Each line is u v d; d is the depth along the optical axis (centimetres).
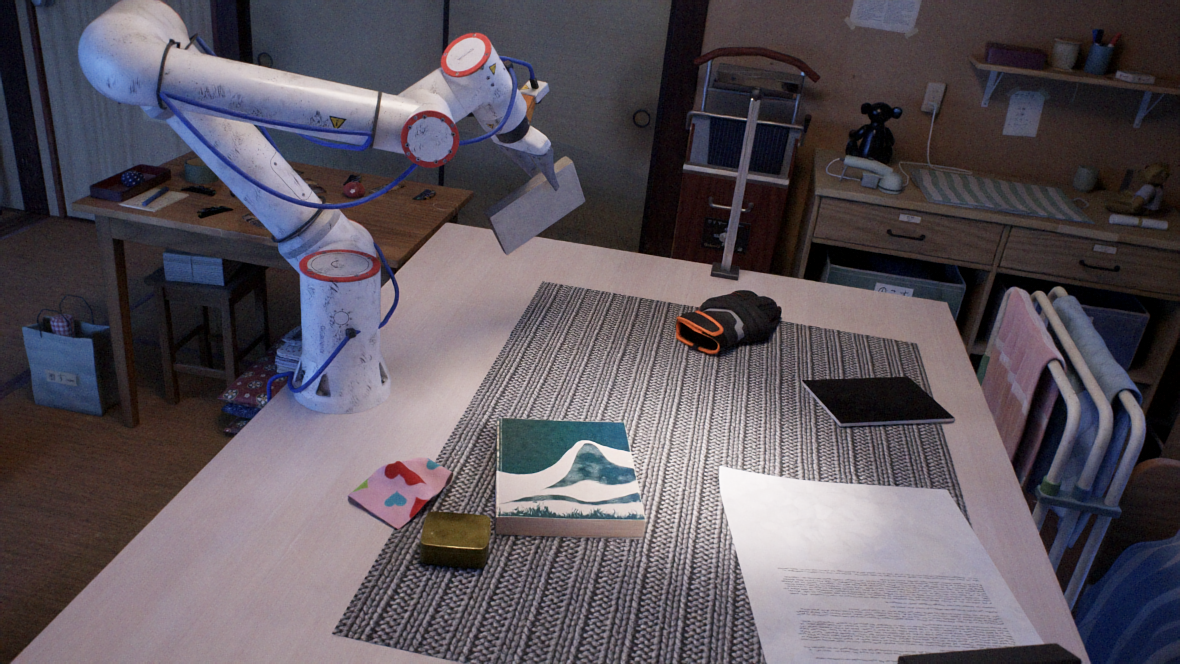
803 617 111.5
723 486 133.1
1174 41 296.8
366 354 141.0
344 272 136.0
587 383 156.8
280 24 362.8
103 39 117.8
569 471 128.7
